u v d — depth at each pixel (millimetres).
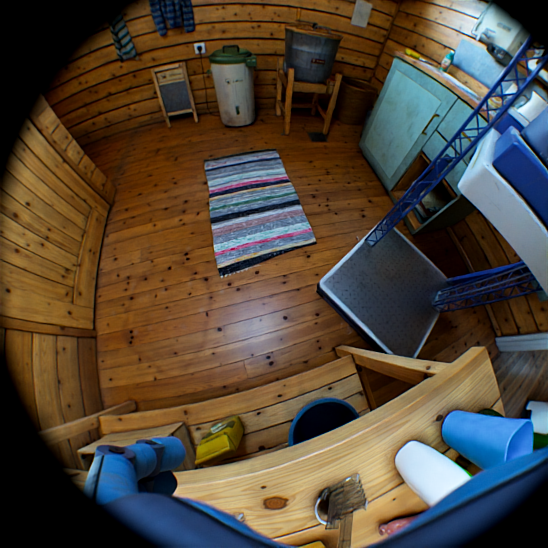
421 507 129
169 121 1276
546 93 407
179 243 933
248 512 113
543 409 710
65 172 541
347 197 1278
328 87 1111
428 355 926
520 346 857
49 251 467
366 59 1343
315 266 1021
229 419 478
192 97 1206
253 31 938
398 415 179
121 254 840
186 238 951
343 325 919
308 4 814
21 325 280
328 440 169
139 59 783
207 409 494
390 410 190
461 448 136
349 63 1370
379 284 843
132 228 910
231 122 1330
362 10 889
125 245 864
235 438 404
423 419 180
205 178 1139
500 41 403
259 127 1466
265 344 821
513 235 167
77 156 607
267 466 143
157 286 823
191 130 1333
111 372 616
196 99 1310
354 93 1421
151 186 1045
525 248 162
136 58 742
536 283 714
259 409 527
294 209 1146
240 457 450
